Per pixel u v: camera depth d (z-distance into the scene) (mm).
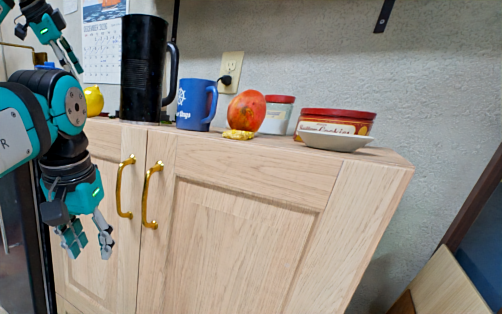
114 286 729
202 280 523
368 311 761
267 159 383
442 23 534
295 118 738
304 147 414
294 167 364
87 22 1092
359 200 329
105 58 1087
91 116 659
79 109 281
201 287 529
